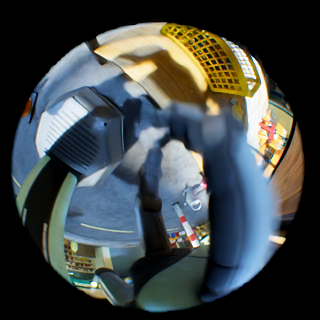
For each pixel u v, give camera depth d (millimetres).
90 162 305
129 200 965
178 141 74
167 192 1098
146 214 65
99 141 273
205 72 202
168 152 722
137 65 171
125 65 157
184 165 884
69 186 235
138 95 396
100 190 737
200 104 346
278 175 213
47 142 157
